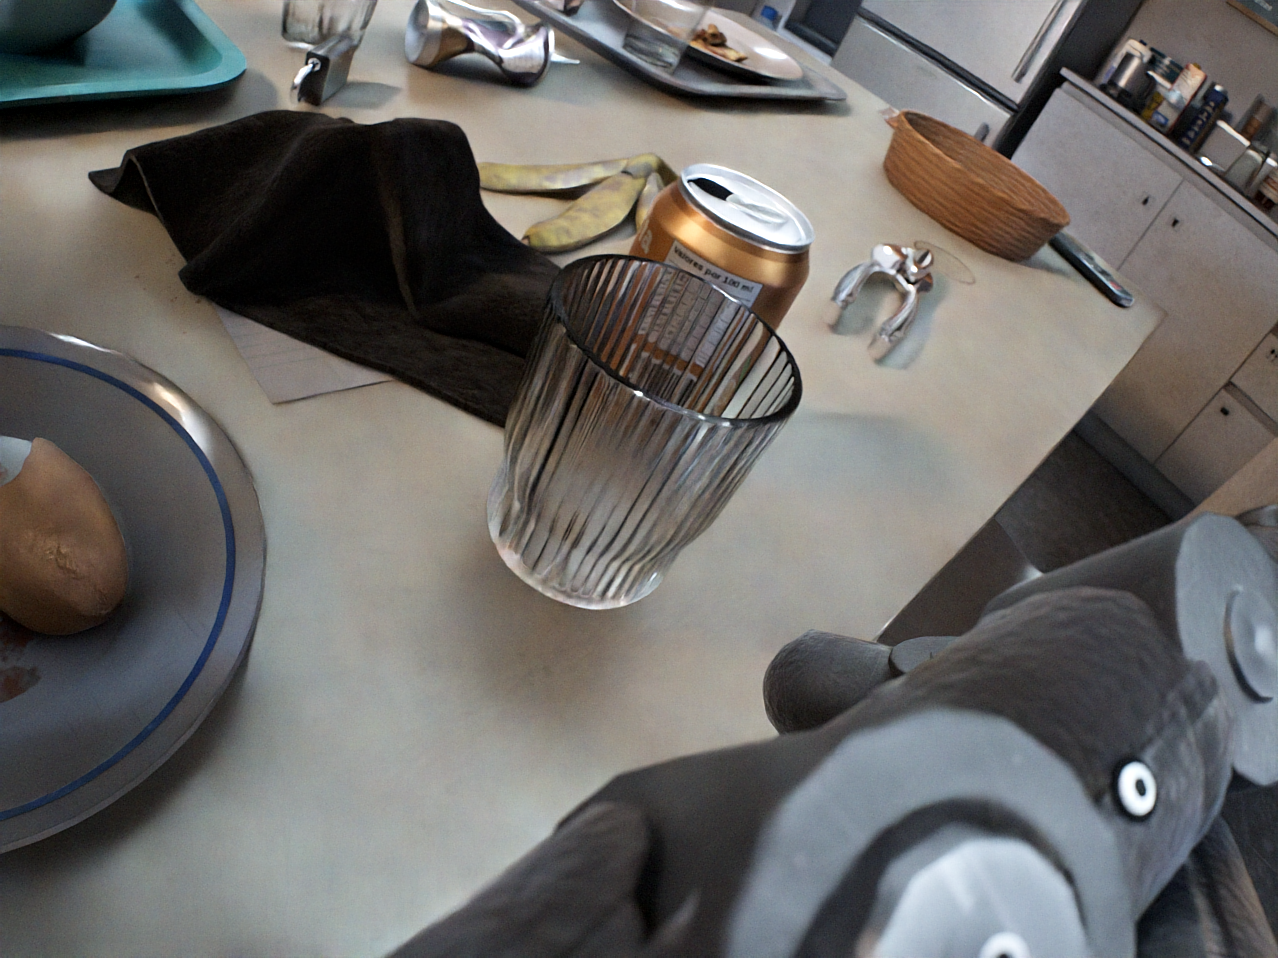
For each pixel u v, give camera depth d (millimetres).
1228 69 2294
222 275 324
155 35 490
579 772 256
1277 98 2223
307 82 486
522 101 625
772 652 322
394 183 334
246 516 250
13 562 195
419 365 352
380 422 328
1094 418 2490
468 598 286
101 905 175
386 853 216
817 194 728
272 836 206
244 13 575
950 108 2348
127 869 184
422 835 223
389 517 297
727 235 298
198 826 200
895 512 421
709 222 298
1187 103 2080
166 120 427
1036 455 534
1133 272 2240
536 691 271
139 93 400
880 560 388
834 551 379
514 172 506
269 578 261
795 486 403
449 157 369
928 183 806
